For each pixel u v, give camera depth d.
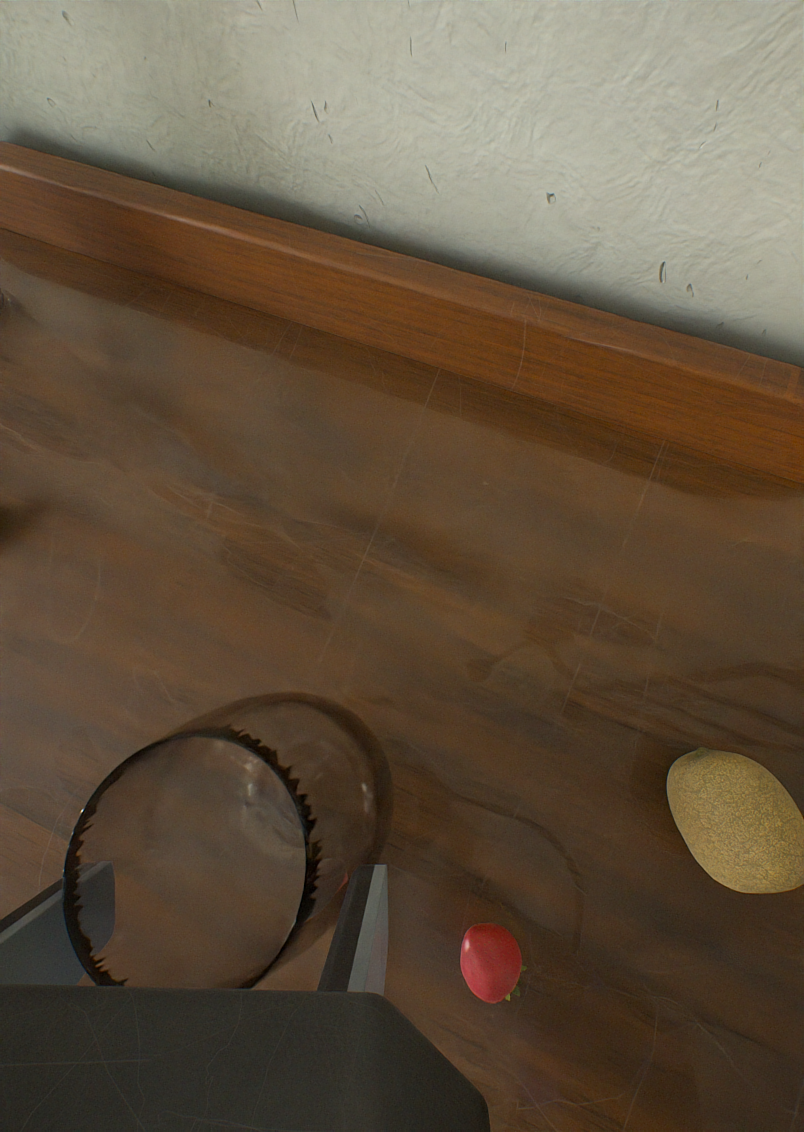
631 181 0.204
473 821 0.228
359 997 0.073
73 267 0.333
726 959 0.208
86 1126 0.057
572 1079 0.200
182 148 0.278
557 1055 0.203
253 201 0.292
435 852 0.225
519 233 0.244
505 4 0.170
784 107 0.166
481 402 0.286
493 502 0.269
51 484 0.289
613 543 0.259
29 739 0.250
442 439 0.281
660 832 0.222
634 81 0.175
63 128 0.299
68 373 0.310
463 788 0.232
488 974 0.185
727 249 0.213
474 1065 0.203
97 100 0.272
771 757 0.227
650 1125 0.195
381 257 0.248
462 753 0.236
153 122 0.270
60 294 0.327
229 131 0.257
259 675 0.252
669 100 0.176
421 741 0.238
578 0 0.162
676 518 0.260
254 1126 0.056
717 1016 0.203
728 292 0.230
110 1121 0.057
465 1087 0.072
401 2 0.181
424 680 0.246
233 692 0.250
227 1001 0.073
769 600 0.246
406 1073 0.066
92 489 0.286
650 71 0.171
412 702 0.243
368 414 0.289
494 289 0.239
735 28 0.154
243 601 0.263
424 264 0.246
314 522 0.272
